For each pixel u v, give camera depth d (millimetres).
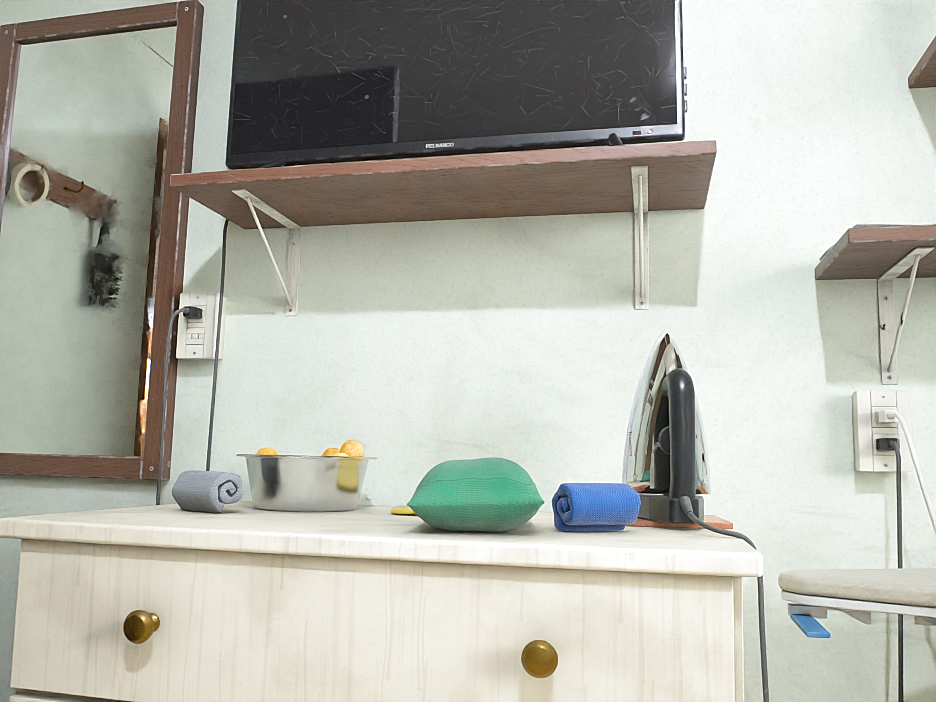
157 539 853
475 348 1334
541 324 1315
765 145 1275
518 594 778
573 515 879
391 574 808
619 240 1305
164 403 1321
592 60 1204
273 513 1093
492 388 1318
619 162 1091
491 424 1311
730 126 1291
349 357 1380
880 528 1164
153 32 1539
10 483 1495
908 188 1219
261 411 1402
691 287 1270
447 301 1355
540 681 763
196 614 848
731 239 1267
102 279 1489
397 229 1392
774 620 1179
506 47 1237
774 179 1264
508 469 854
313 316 1405
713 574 730
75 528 876
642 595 753
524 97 1219
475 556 777
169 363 1424
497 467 855
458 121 1238
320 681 809
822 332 1218
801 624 835
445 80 1252
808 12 1288
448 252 1367
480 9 1255
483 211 1321
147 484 1432
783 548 1190
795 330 1227
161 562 865
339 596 817
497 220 1355
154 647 853
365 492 1342
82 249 1508
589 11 1215
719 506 1217
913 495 1160
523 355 1315
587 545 764
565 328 1305
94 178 1523
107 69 1551
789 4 1296
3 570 1474
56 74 1577
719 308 1257
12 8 1649
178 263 1453
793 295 1235
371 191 1232
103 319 1477
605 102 1191
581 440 1276
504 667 772
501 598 781
